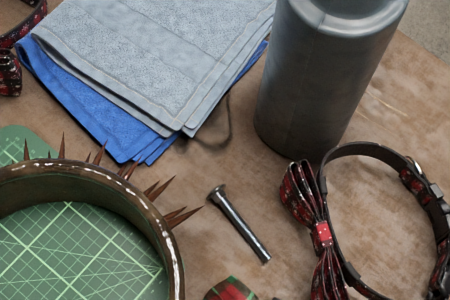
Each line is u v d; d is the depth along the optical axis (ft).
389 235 1.914
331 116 1.664
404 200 1.963
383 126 2.063
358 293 1.837
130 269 1.818
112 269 1.815
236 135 2.021
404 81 2.137
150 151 1.938
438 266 1.823
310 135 1.786
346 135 2.043
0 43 1.955
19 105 2.021
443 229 1.852
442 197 1.865
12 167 1.660
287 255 1.871
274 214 1.921
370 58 1.415
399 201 1.960
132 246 1.845
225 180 1.957
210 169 1.969
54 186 1.778
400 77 2.143
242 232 1.861
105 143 1.838
